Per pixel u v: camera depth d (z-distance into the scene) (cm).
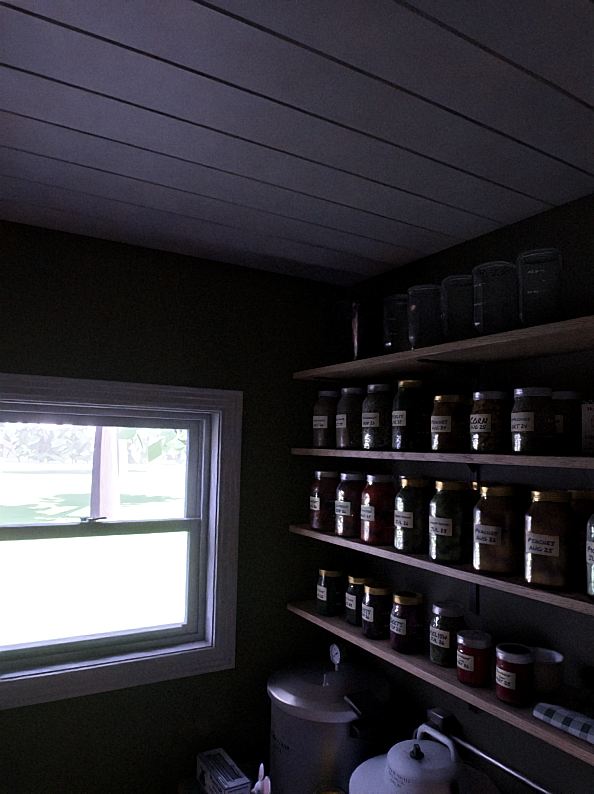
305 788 140.7
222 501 167.9
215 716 164.0
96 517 160.4
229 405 170.5
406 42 76.4
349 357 161.5
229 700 166.5
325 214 135.3
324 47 77.9
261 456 176.4
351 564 184.8
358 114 93.8
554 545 100.5
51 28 75.0
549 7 69.2
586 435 109.8
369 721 141.5
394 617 136.2
